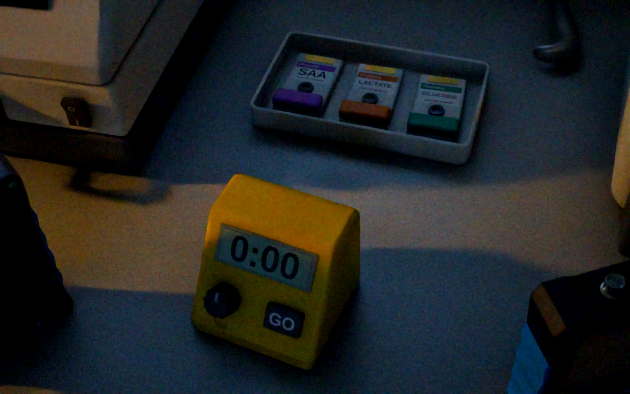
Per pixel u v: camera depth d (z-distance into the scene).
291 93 0.679
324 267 0.513
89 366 0.546
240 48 0.753
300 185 0.643
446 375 0.532
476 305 0.565
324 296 0.517
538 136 0.666
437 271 0.585
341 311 0.555
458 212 0.619
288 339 0.530
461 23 0.764
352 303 0.571
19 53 0.581
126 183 0.652
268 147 0.670
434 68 0.712
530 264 0.585
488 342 0.546
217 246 0.535
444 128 0.647
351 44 0.721
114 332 0.563
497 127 0.675
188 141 0.679
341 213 0.526
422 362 0.539
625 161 0.573
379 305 0.569
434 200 0.627
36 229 0.509
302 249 0.516
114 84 0.585
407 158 0.656
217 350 0.551
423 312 0.563
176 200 0.638
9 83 0.604
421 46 0.745
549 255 0.589
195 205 0.634
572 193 0.626
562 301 0.405
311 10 0.786
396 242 0.603
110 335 0.561
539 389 0.435
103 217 0.630
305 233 0.517
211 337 0.558
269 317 0.527
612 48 0.735
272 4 0.795
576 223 0.607
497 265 0.586
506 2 0.783
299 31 0.730
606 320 0.400
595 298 0.408
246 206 0.533
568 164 0.645
